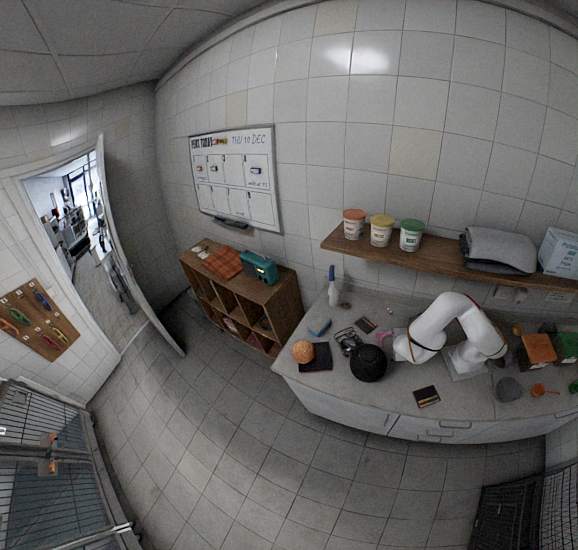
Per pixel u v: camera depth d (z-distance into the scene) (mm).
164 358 951
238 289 985
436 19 535
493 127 679
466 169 773
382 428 861
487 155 730
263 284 1063
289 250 1167
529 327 980
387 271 1067
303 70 716
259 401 1076
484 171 759
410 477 720
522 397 612
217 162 1005
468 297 591
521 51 514
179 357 1071
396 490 614
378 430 912
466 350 744
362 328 950
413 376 746
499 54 547
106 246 943
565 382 618
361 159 847
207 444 500
